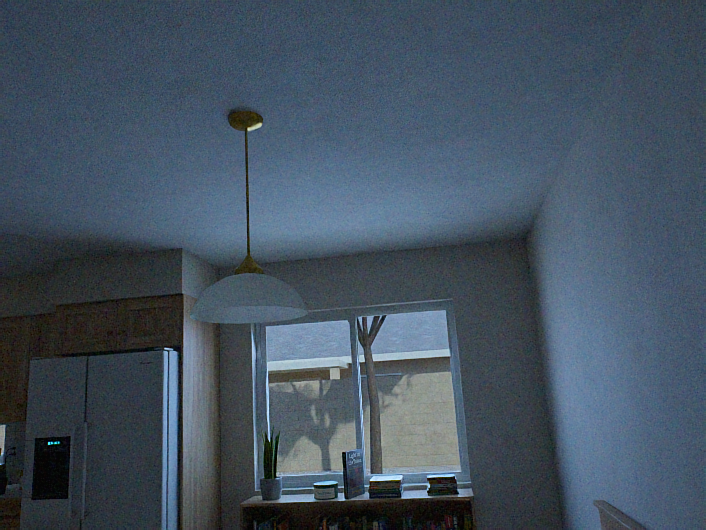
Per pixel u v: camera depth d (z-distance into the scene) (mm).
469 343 4032
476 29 1702
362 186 2918
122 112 2055
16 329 4277
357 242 3968
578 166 2503
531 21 1681
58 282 3940
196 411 3822
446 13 1622
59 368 3600
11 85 1847
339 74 1896
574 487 3221
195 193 2877
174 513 3457
